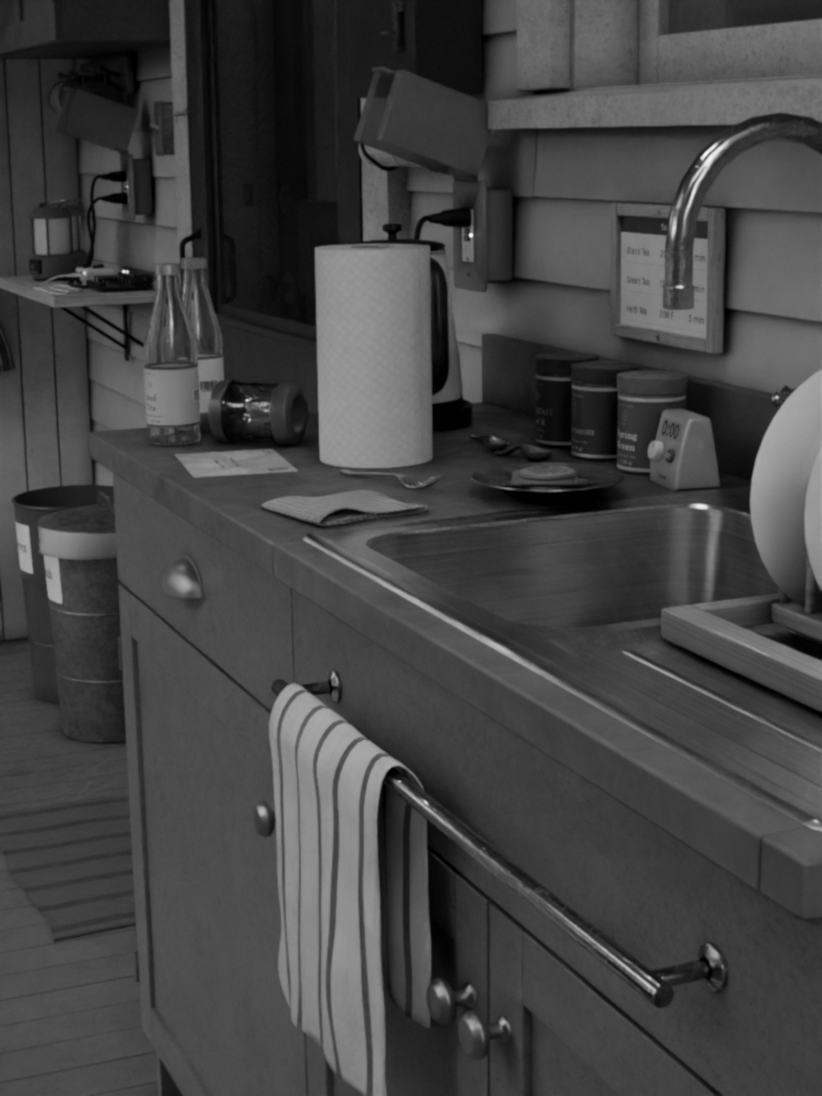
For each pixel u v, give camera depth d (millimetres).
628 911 1118
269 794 1801
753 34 1979
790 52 1920
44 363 4596
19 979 2790
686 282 1480
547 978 1234
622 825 1114
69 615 3827
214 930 2044
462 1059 1388
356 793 1363
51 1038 2603
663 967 1083
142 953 2359
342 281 1925
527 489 1776
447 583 1655
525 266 2329
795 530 1270
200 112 3441
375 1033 1399
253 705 1798
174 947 2225
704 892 1031
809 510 1203
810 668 1137
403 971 1409
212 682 1926
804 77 1760
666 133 1995
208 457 2033
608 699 1135
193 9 3421
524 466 1863
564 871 1194
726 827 951
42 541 3808
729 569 1715
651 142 2024
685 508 1736
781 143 1797
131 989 2754
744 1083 1010
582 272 2191
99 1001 2716
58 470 4663
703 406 1928
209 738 1984
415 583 1443
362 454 1958
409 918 1389
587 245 2179
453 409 2222
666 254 1481
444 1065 1442
